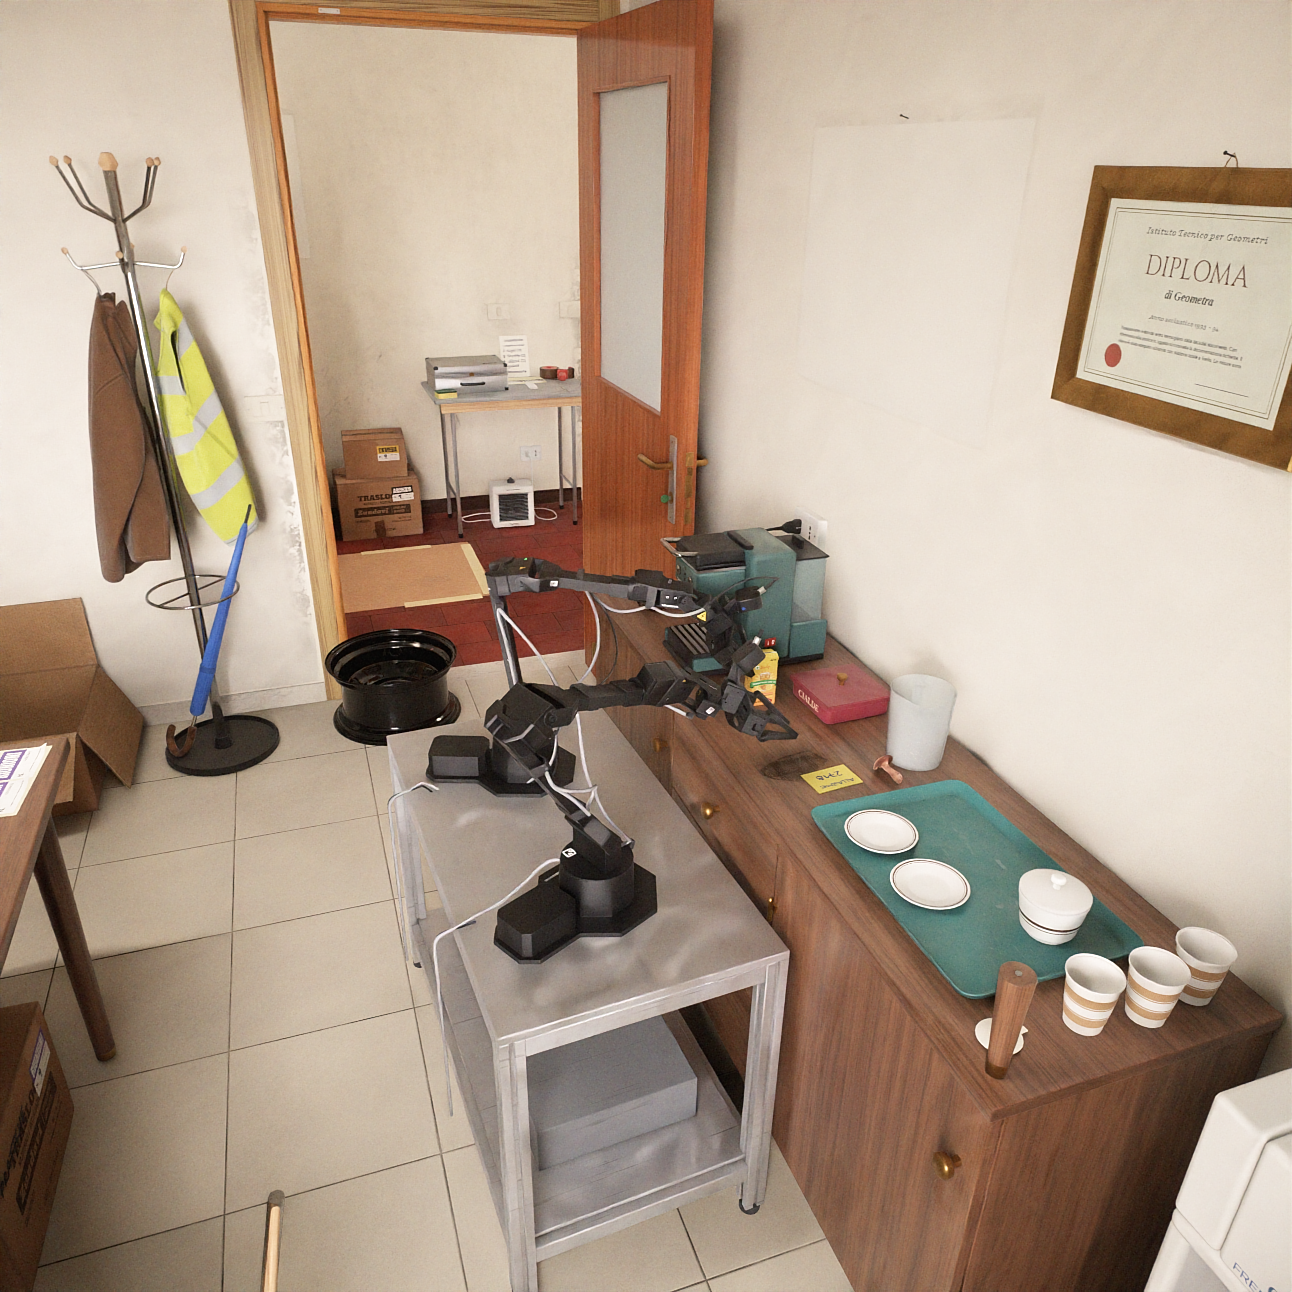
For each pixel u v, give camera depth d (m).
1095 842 1.597
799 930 1.604
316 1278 1.757
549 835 1.866
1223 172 1.201
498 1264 1.784
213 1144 1.991
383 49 4.549
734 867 1.841
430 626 4.200
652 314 2.776
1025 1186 1.254
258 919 2.577
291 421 3.171
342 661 3.493
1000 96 1.575
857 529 2.159
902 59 1.796
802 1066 1.666
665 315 2.639
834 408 2.182
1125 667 1.488
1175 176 1.265
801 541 2.094
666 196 2.515
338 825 2.944
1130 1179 1.339
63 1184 1.909
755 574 2.017
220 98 2.767
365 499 5.054
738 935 1.633
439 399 4.811
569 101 4.893
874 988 1.391
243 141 2.827
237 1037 2.232
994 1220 1.264
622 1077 1.847
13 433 2.942
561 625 4.230
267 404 3.124
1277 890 1.293
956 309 1.747
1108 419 1.455
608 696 1.534
